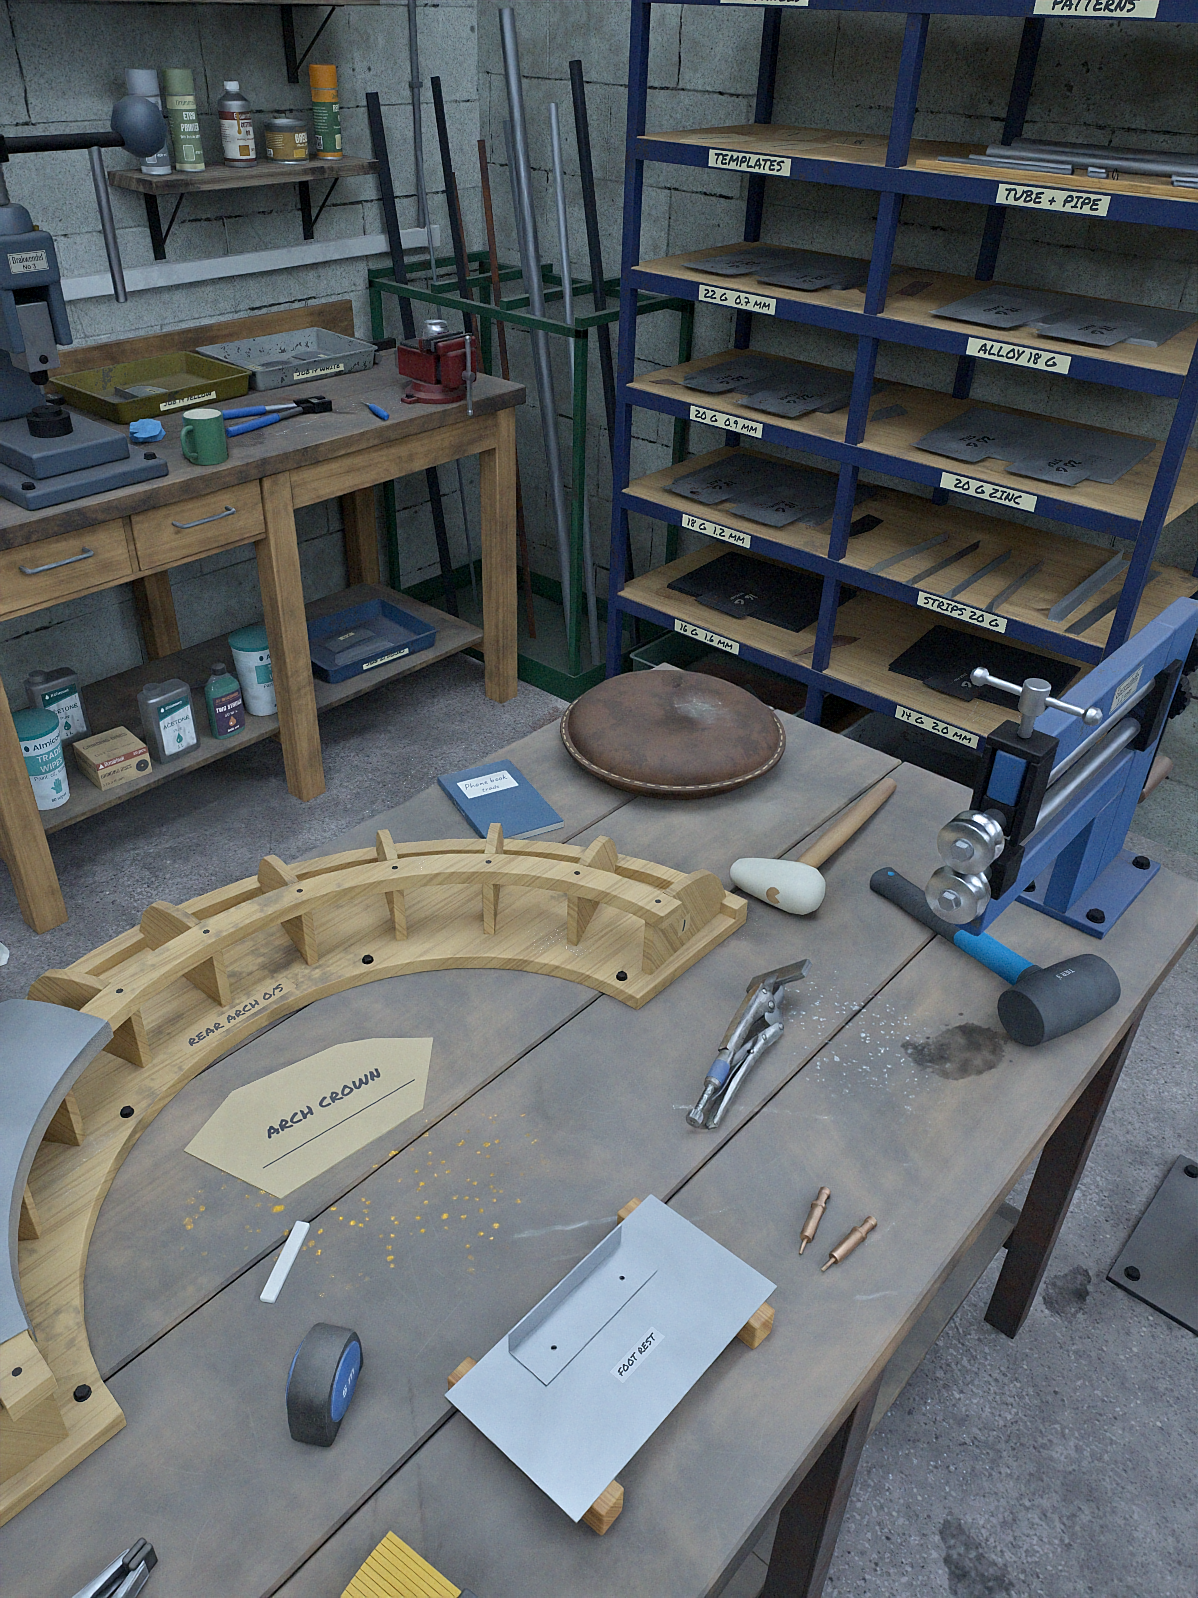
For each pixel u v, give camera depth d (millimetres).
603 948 1319
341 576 3808
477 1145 1114
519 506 3657
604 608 3949
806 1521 1251
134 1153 1097
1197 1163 2184
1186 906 1436
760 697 3320
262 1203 1056
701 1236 1003
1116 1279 1982
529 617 3833
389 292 3359
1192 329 2356
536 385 3803
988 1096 1180
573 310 3239
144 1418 898
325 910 1361
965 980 1318
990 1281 1986
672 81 3075
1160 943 1379
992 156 2303
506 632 3419
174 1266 1003
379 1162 1096
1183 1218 2085
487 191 3246
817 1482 1207
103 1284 988
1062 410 2759
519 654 3608
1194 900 1446
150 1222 1037
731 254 2858
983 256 2688
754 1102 1166
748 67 2926
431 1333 959
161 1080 1146
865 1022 1260
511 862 1295
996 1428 1784
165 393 2751
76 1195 1037
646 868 1414
